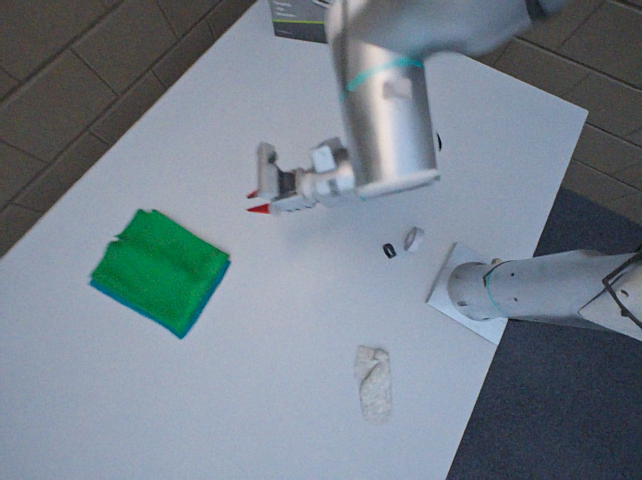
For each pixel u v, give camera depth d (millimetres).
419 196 660
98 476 489
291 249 617
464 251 604
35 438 504
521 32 1046
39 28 691
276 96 742
